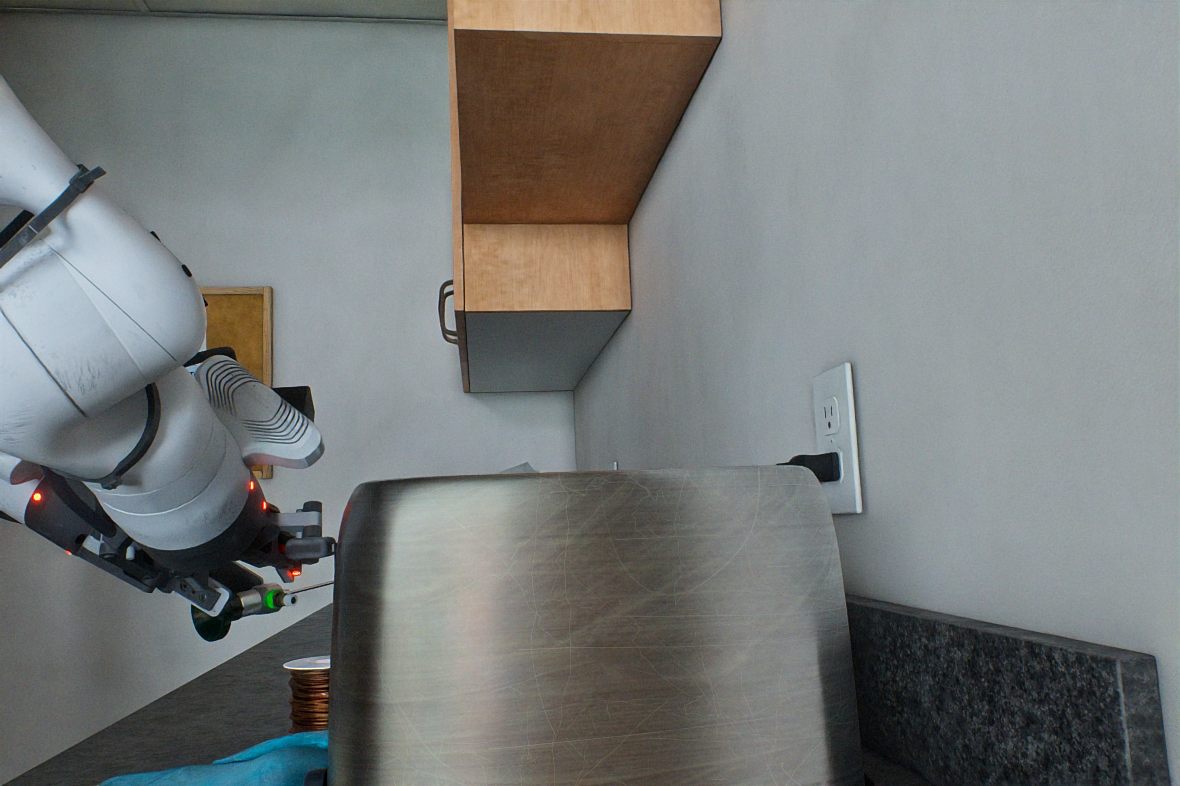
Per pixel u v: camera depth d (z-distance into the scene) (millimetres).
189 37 2610
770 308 860
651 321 1437
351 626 409
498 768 393
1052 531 446
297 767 489
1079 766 399
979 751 479
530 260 1593
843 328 692
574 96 1122
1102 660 382
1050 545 448
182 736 734
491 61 1028
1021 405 469
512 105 1139
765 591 420
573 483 420
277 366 2518
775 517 429
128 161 2542
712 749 405
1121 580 399
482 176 1370
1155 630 379
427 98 2675
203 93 2594
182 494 444
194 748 692
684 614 412
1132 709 371
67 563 2383
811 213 751
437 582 403
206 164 2568
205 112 2587
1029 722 434
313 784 424
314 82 2639
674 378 1281
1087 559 421
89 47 2571
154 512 447
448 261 2618
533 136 1234
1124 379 394
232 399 518
